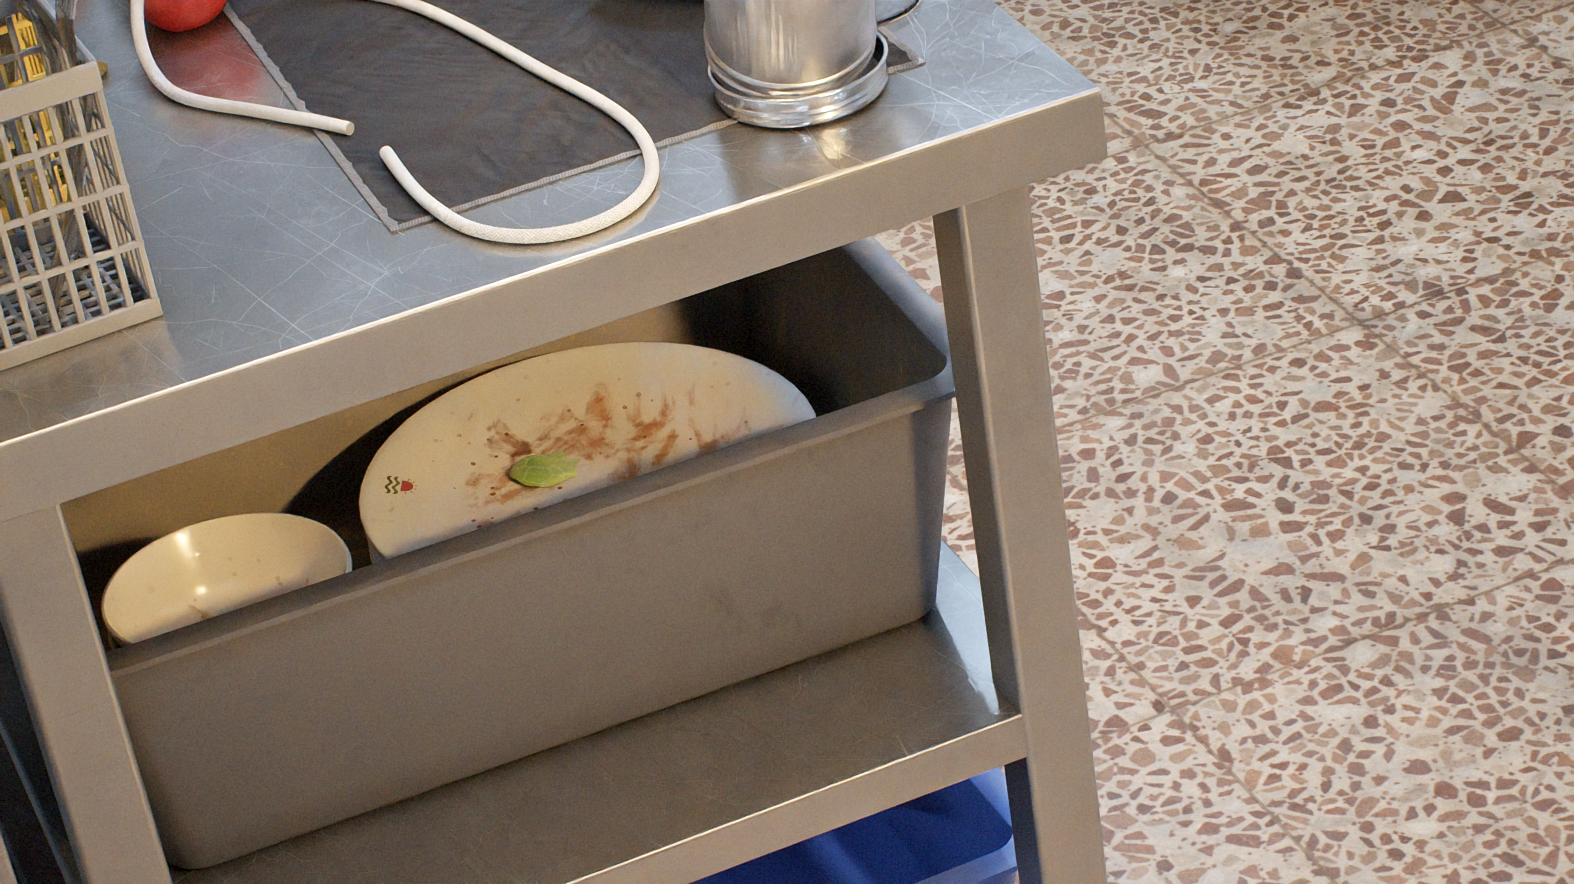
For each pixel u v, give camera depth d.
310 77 1.921
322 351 1.694
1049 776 2.035
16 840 2.600
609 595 1.985
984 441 1.914
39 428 1.659
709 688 2.056
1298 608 2.880
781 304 2.241
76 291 1.706
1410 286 3.257
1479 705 2.748
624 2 1.946
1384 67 3.604
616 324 2.290
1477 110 3.507
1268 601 2.893
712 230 1.747
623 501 1.929
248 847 1.988
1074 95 1.794
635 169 1.790
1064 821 2.056
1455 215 3.349
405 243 1.758
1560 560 2.886
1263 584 2.912
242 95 1.916
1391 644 2.825
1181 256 3.353
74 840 1.806
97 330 1.719
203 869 1.991
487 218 1.768
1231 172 3.471
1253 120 3.550
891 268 2.094
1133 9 3.781
